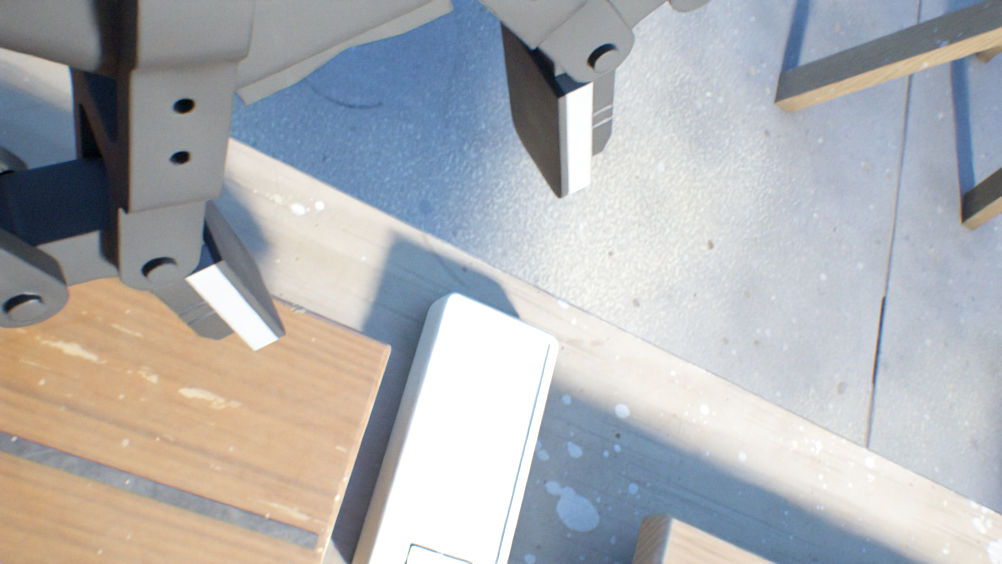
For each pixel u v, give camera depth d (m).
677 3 0.144
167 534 0.225
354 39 0.120
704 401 0.362
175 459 0.230
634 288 1.296
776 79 1.542
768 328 1.398
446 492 0.287
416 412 0.288
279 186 0.300
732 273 1.390
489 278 0.329
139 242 0.130
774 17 1.577
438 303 0.307
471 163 1.218
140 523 0.223
